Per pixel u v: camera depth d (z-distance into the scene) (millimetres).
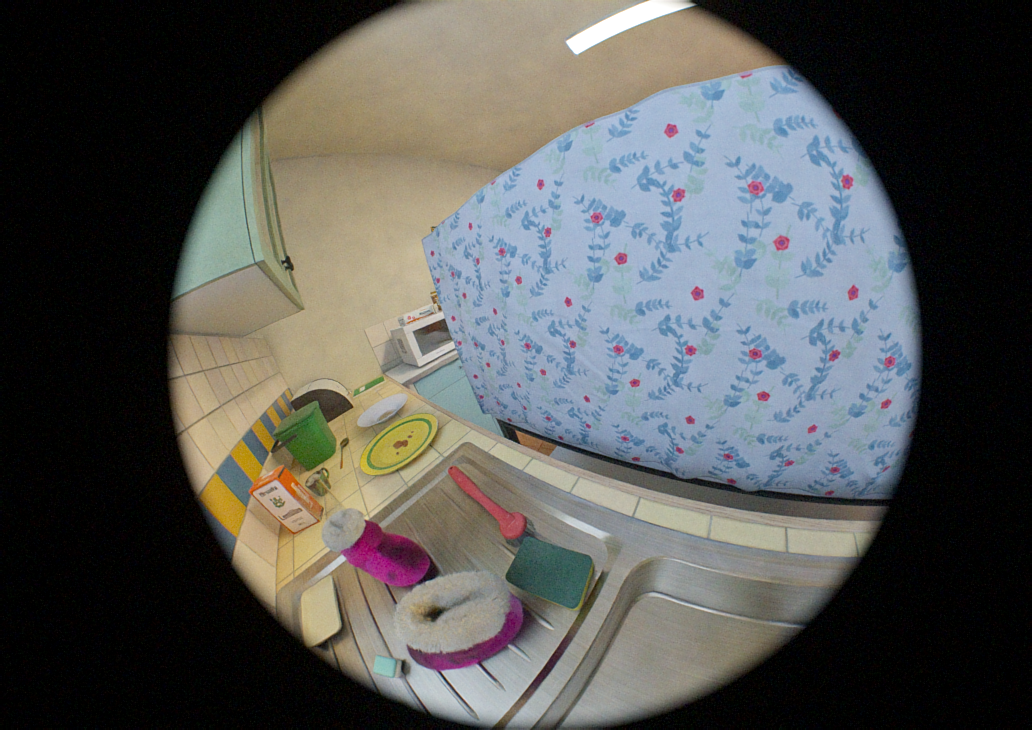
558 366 491
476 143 1420
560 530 258
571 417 544
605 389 431
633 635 172
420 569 201
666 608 195
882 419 108
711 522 197
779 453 242
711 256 224
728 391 283
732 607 140
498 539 259
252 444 302
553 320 445
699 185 193
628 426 436
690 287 260
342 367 1103
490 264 474
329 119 547
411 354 1174
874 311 104
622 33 471
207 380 197
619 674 121
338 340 1078
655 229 264
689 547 180
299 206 745
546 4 310
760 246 184
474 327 622
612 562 196
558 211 327
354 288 1136
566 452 1201
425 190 1433
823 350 166
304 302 885
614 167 246
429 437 503
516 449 436
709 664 91
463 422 572
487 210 406
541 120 1293
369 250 1181
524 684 83
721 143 154
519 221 381
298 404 642
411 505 332
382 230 1229
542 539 249
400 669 79
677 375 333
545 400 570
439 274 626
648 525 225
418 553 219
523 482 349
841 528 89
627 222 277
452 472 386
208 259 118
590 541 233
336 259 1012
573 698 92
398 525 289
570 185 291
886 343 97
